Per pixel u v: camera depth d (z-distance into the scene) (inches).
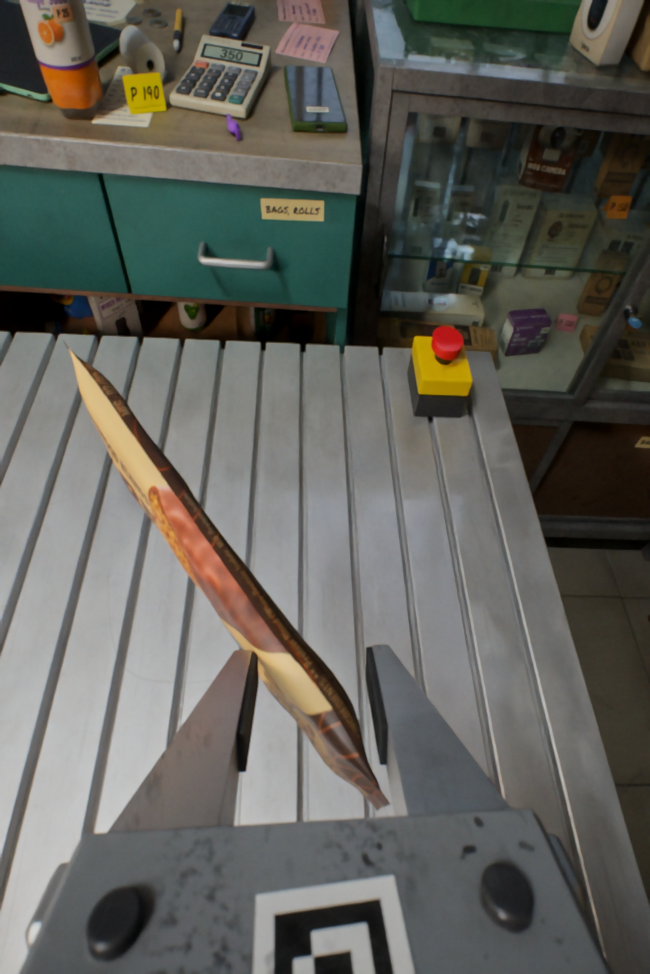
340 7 34.46
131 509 20.61
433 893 2.24
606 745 46.08
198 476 21.75
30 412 22.83
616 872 15.35
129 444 6.81
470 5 26.11
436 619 19.19
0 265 26.15
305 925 2.10
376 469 22.75
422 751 4.38
